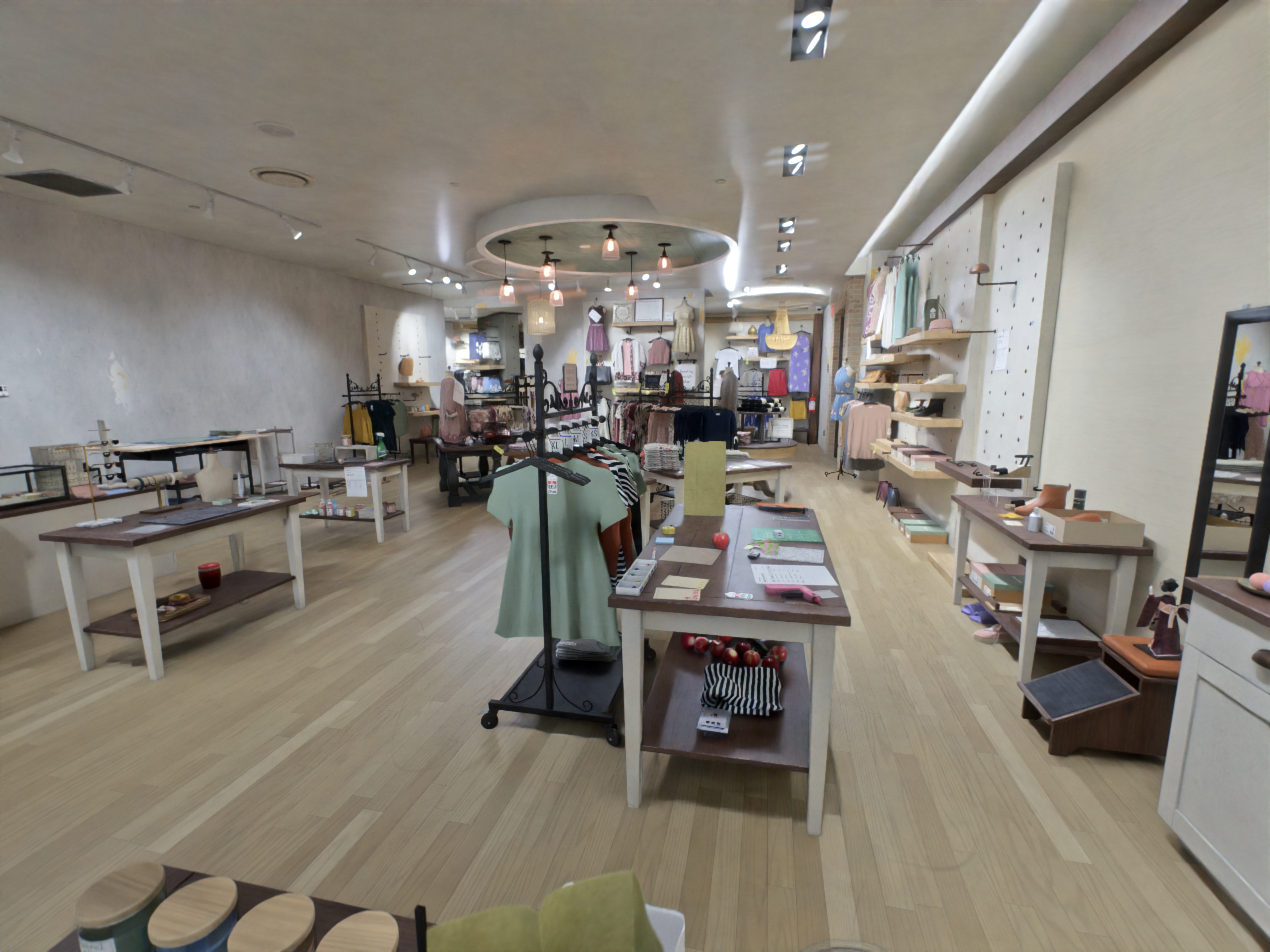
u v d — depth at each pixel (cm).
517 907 41.0
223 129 395.7
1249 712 157.8
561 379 1111.3
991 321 449.6
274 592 424.2
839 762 232.0
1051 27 303.5
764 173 443.8
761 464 530.5
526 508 248.7
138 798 214.4
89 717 266.7
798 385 1345.4
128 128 393.2
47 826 201.1
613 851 188.8
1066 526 271.3
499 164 462.8
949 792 214.7
